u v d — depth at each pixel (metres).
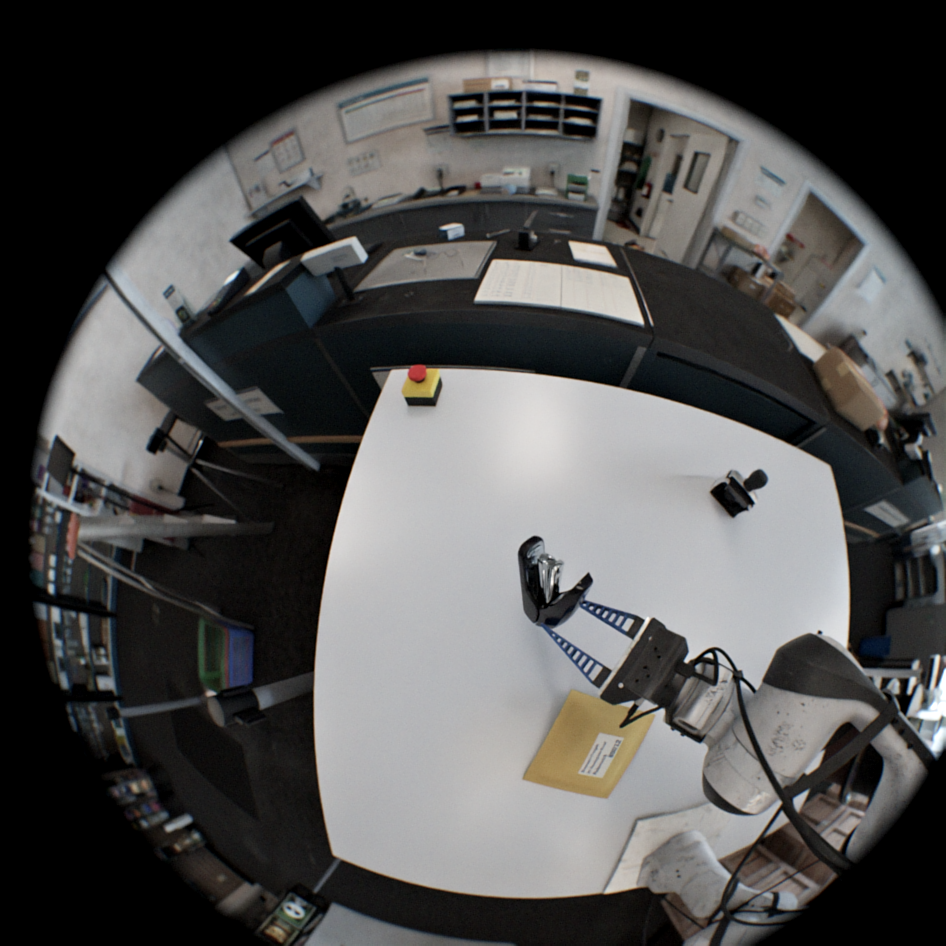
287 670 1.152
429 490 0.515
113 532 0.315
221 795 0.752
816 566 0.479
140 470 0.858
